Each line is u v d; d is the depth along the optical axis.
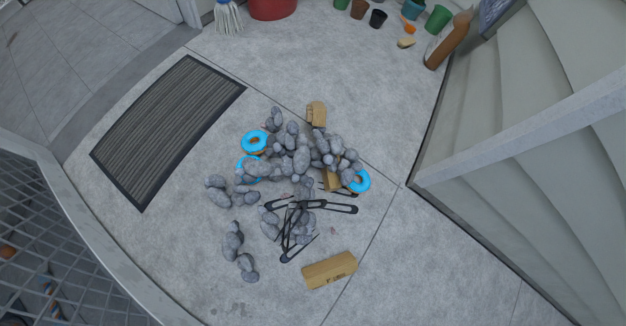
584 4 0.184
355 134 0.727
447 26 0.768
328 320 0.515
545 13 0.306
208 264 0.511
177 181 0.568
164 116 0.615
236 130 0.654
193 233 0.530
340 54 0.856
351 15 0.975
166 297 0.432
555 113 0.215
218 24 0.767
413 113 0.817
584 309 0.468
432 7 1.069
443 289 0.595
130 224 0.496
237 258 0.505
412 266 0.606
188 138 0.607
